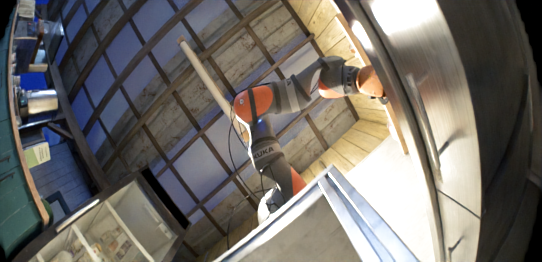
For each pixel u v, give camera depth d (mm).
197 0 1857
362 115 2127
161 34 1885
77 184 2272
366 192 1207
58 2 1553
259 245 291
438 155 230
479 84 155
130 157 2140
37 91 649
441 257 381
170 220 1322
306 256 338
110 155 2107
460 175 222
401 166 1112
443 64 170
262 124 795
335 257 339
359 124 2133
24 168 403
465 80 144
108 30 1865
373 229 152
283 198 646
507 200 199
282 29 2097
